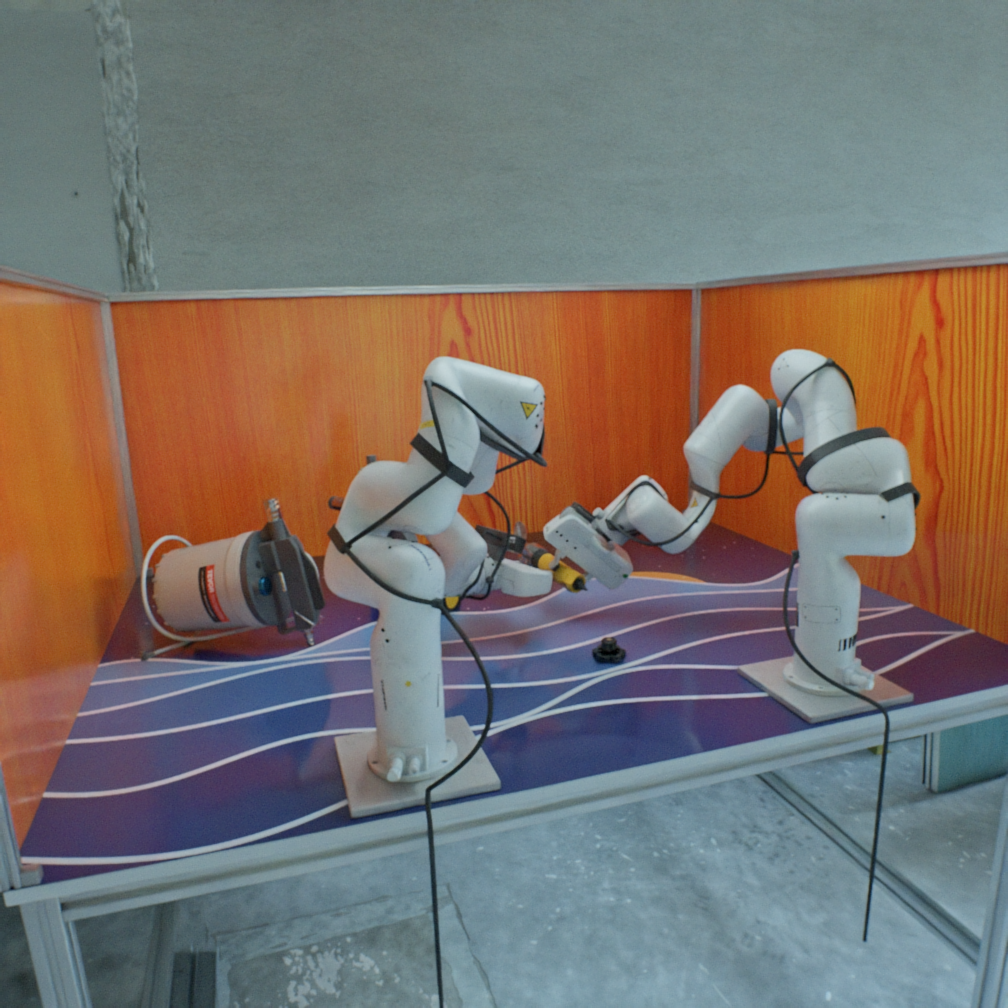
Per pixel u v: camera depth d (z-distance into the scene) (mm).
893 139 3298
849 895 2006
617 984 1760
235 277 2628
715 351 2303
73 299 1583
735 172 3105
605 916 1970
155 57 2423
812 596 1254
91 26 2352
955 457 1535
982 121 3420
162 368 1966
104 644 1565
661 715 1245
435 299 2134
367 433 2153
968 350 1481
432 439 1061
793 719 1218
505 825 1071
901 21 3196
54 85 2355
